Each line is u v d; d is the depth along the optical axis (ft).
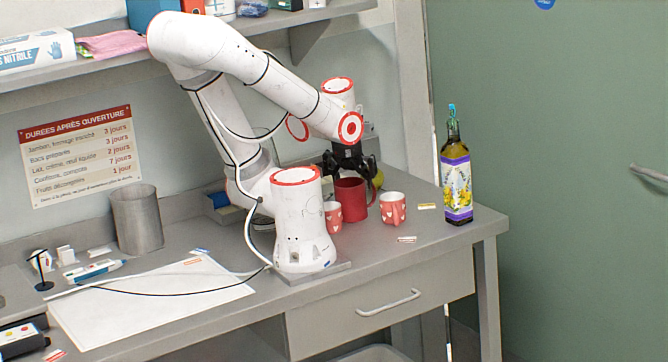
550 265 9.301
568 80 8.449
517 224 9.567
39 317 7.231
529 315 9.777
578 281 9.018
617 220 8.383
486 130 9.595
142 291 7.819
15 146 8.234
